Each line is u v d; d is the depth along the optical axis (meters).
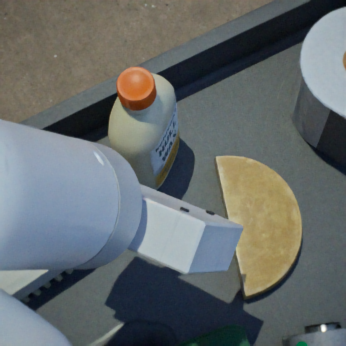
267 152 0.805
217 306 0.764
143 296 0.770
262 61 0.833
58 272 0.747
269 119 0.815
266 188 0.764
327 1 0.802
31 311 0.382
